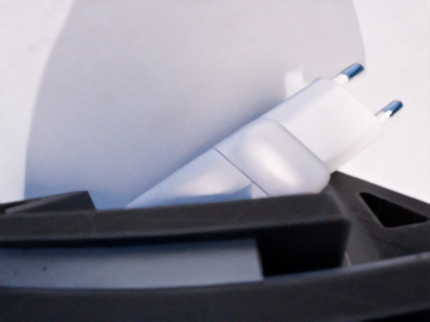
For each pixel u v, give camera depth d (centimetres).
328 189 9.4
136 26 15.2
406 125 15.5
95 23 15.2
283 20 15.5
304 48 15.5
